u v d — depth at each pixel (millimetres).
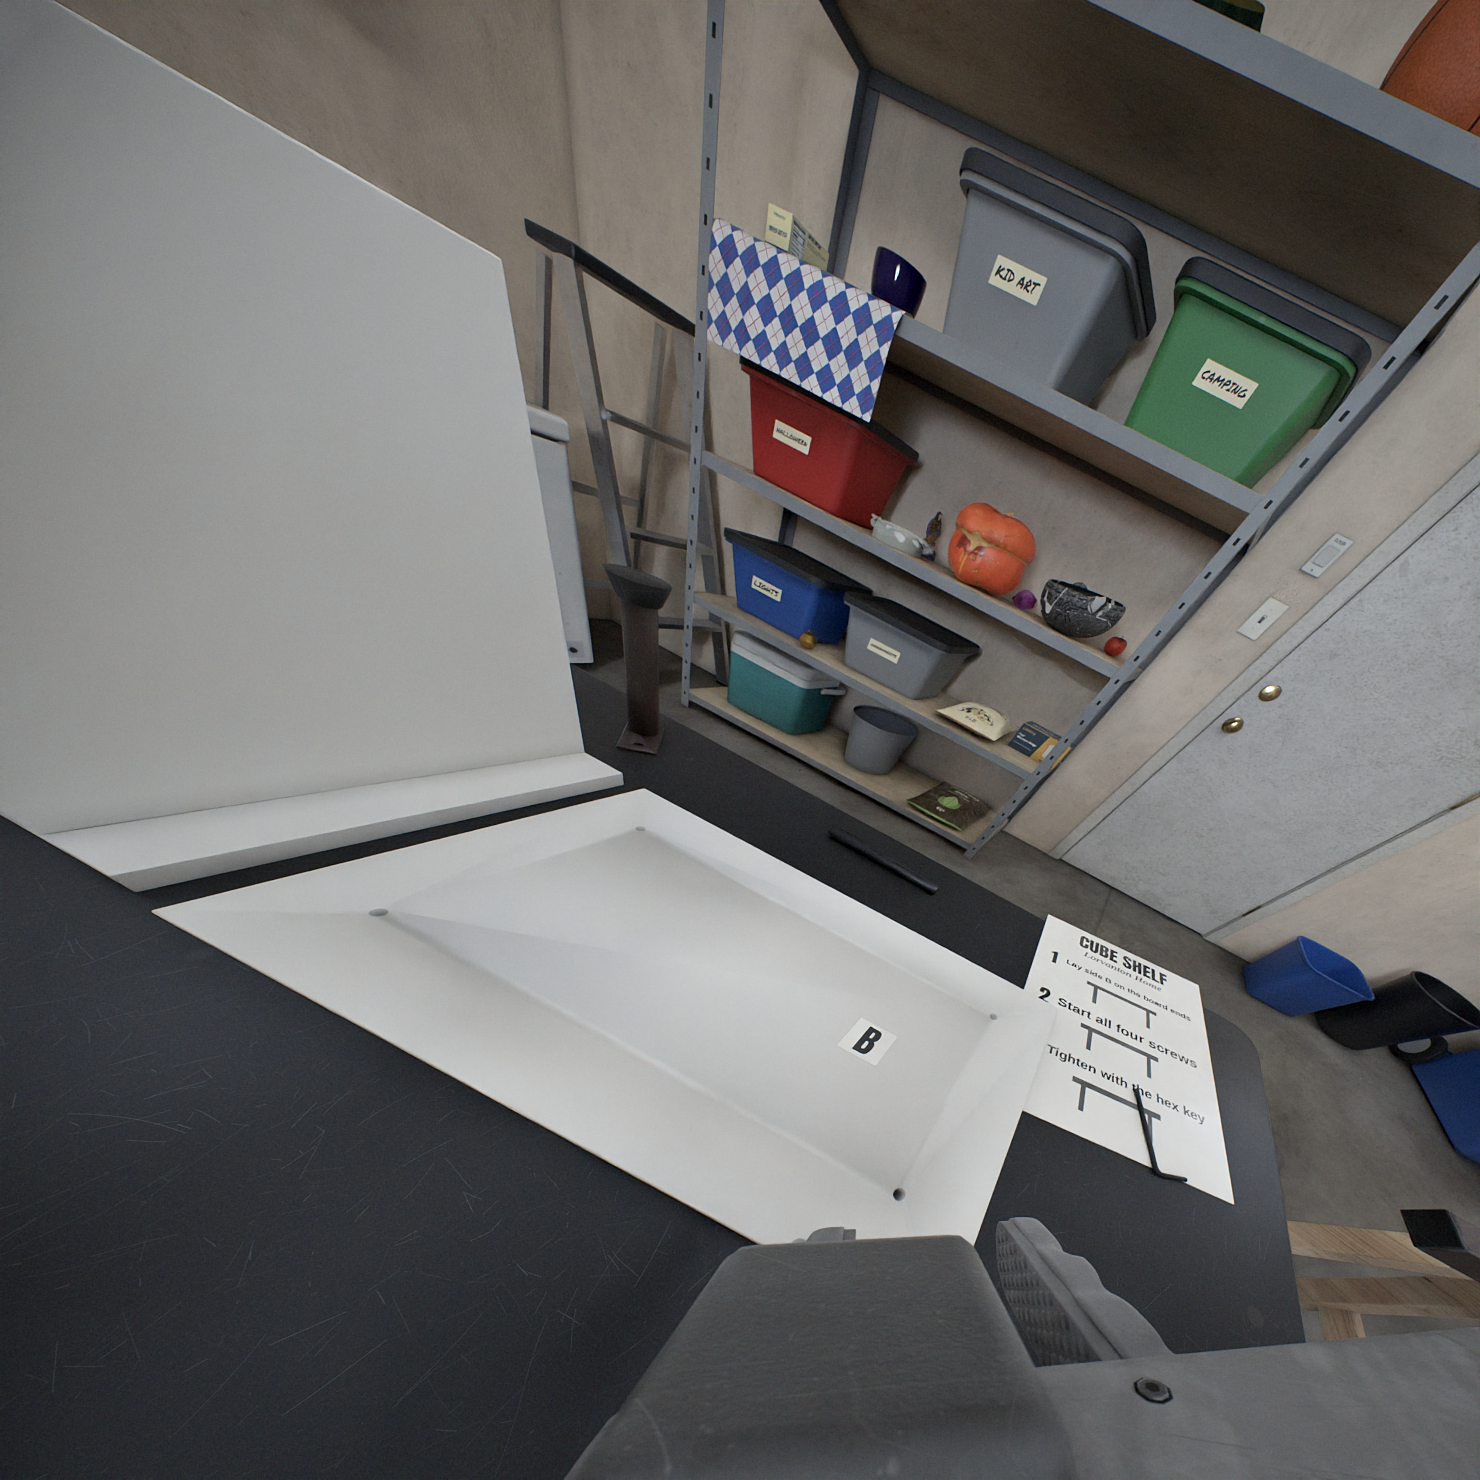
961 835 1849
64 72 123
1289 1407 52
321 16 942
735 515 1728
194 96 135
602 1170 211
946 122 1015
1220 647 1440
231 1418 137
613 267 1393
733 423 1539
